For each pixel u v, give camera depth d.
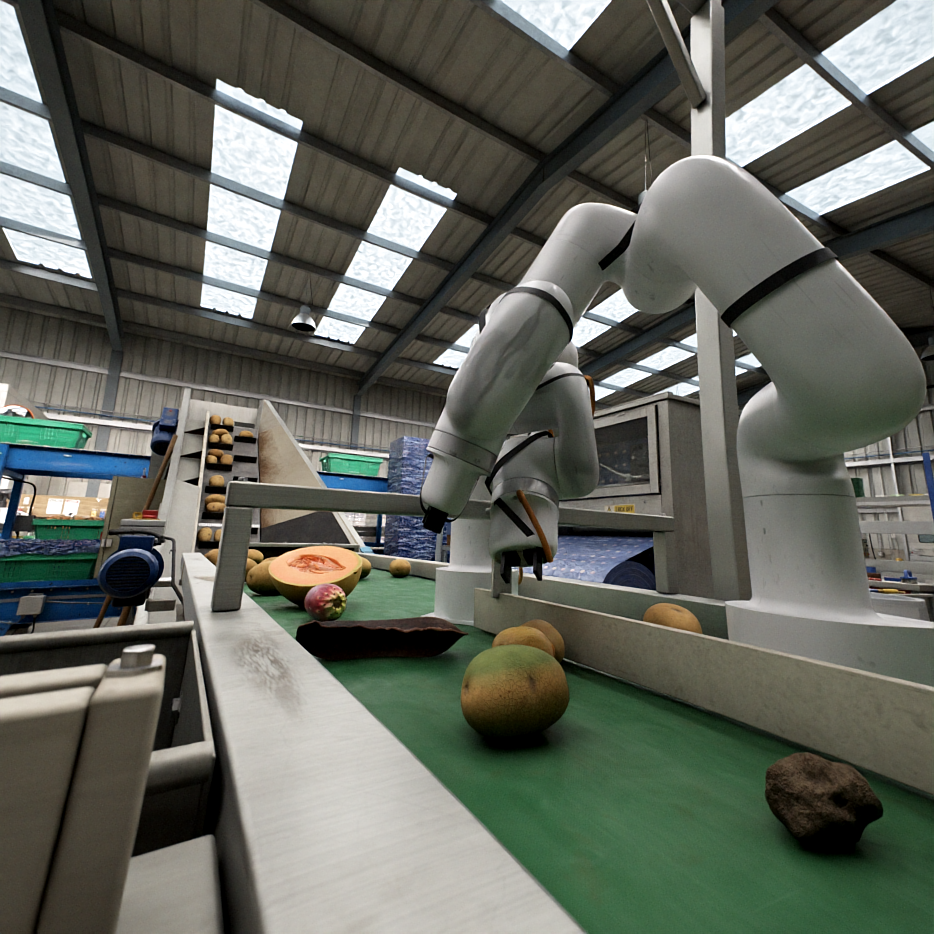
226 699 0.224
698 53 0.924
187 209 8.148
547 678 0.313
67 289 10.240
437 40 5.671
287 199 7.923
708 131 0.878
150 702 0.105
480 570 0.744
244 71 6.146
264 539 2.820
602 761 0.291
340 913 0.103
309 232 8.647
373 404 14.606
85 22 5.736
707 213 0.386
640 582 2.125
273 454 3.420
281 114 6.639
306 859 0.118
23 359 10.745
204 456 3.075
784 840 0.230
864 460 13.077
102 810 0.099
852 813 0.226
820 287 0.357
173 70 6.090
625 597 0.826
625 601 0.825
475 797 0.245
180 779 0.157
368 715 0.206
